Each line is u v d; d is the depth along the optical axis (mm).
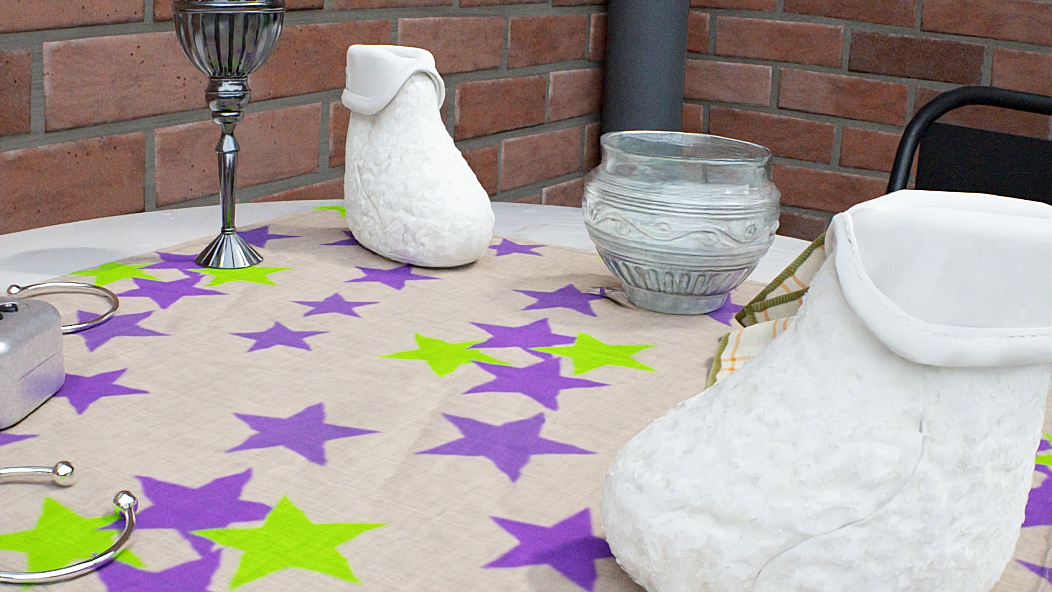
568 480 368
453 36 1244
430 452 384
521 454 386
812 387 273
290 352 473
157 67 881
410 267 609
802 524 269
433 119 616
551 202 1518
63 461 340
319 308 534
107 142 850
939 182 1266
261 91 994
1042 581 308
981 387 265
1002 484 270
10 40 753
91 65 820
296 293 555
